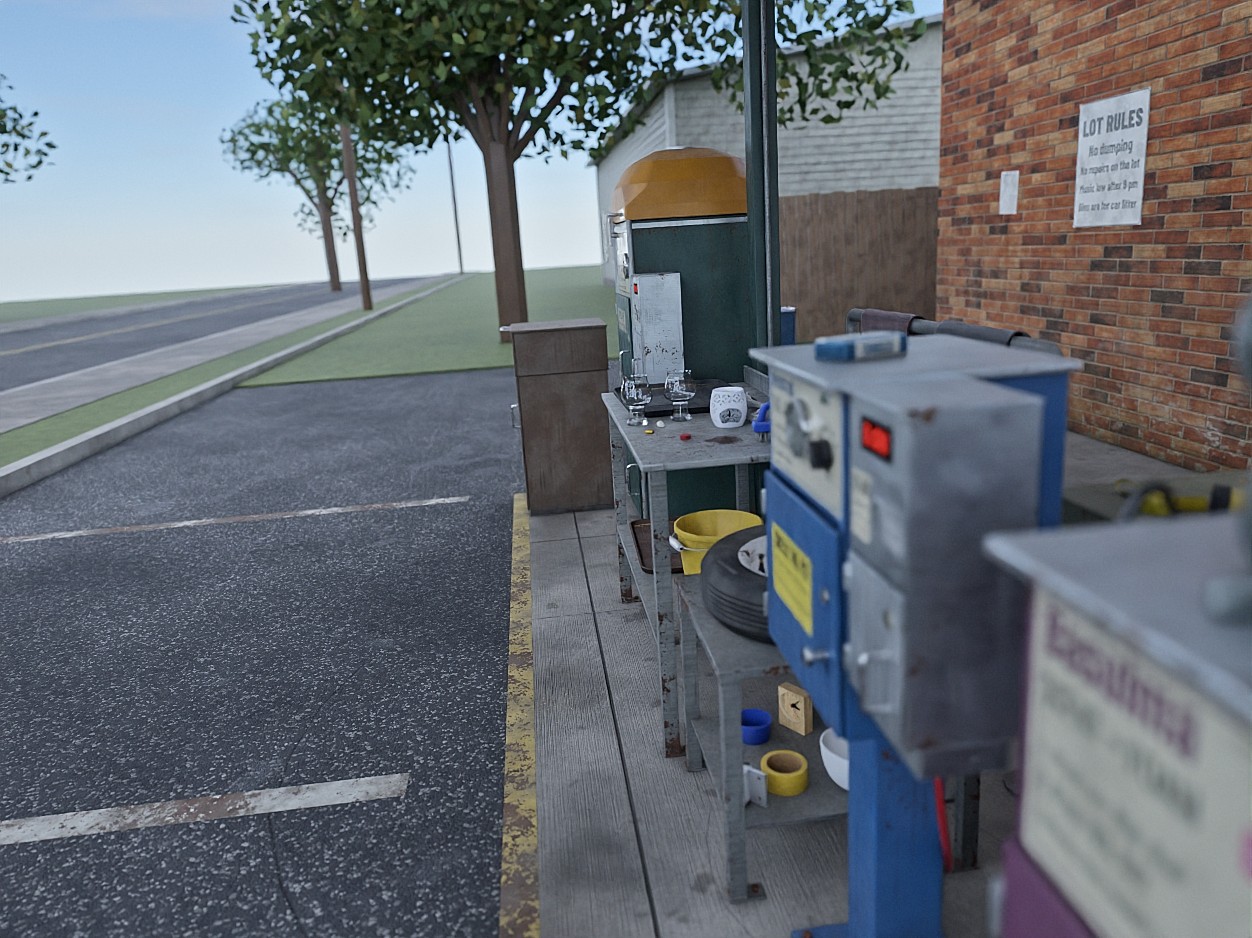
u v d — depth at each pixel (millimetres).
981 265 6429
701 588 1929
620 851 1945
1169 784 541
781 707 2131
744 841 1747
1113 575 593
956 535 960
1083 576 595
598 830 2020
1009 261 6055
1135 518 1319
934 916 1453
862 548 1090
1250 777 476
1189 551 627
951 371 1104
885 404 954
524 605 3330
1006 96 5916
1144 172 4678
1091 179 5112
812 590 1274
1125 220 4855
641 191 3196
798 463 1328
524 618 3212
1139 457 4837
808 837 1952
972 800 1787
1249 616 508
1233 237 4134
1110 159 4934
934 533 957
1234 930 497
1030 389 1130
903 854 1417
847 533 1146
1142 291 4775
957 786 1806
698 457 2129
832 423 1158
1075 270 5339
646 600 2522
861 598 1101
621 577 3270
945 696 1005
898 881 1428
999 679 1008
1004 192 6040
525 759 2320
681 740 2363
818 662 1275
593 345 4284
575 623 3143
